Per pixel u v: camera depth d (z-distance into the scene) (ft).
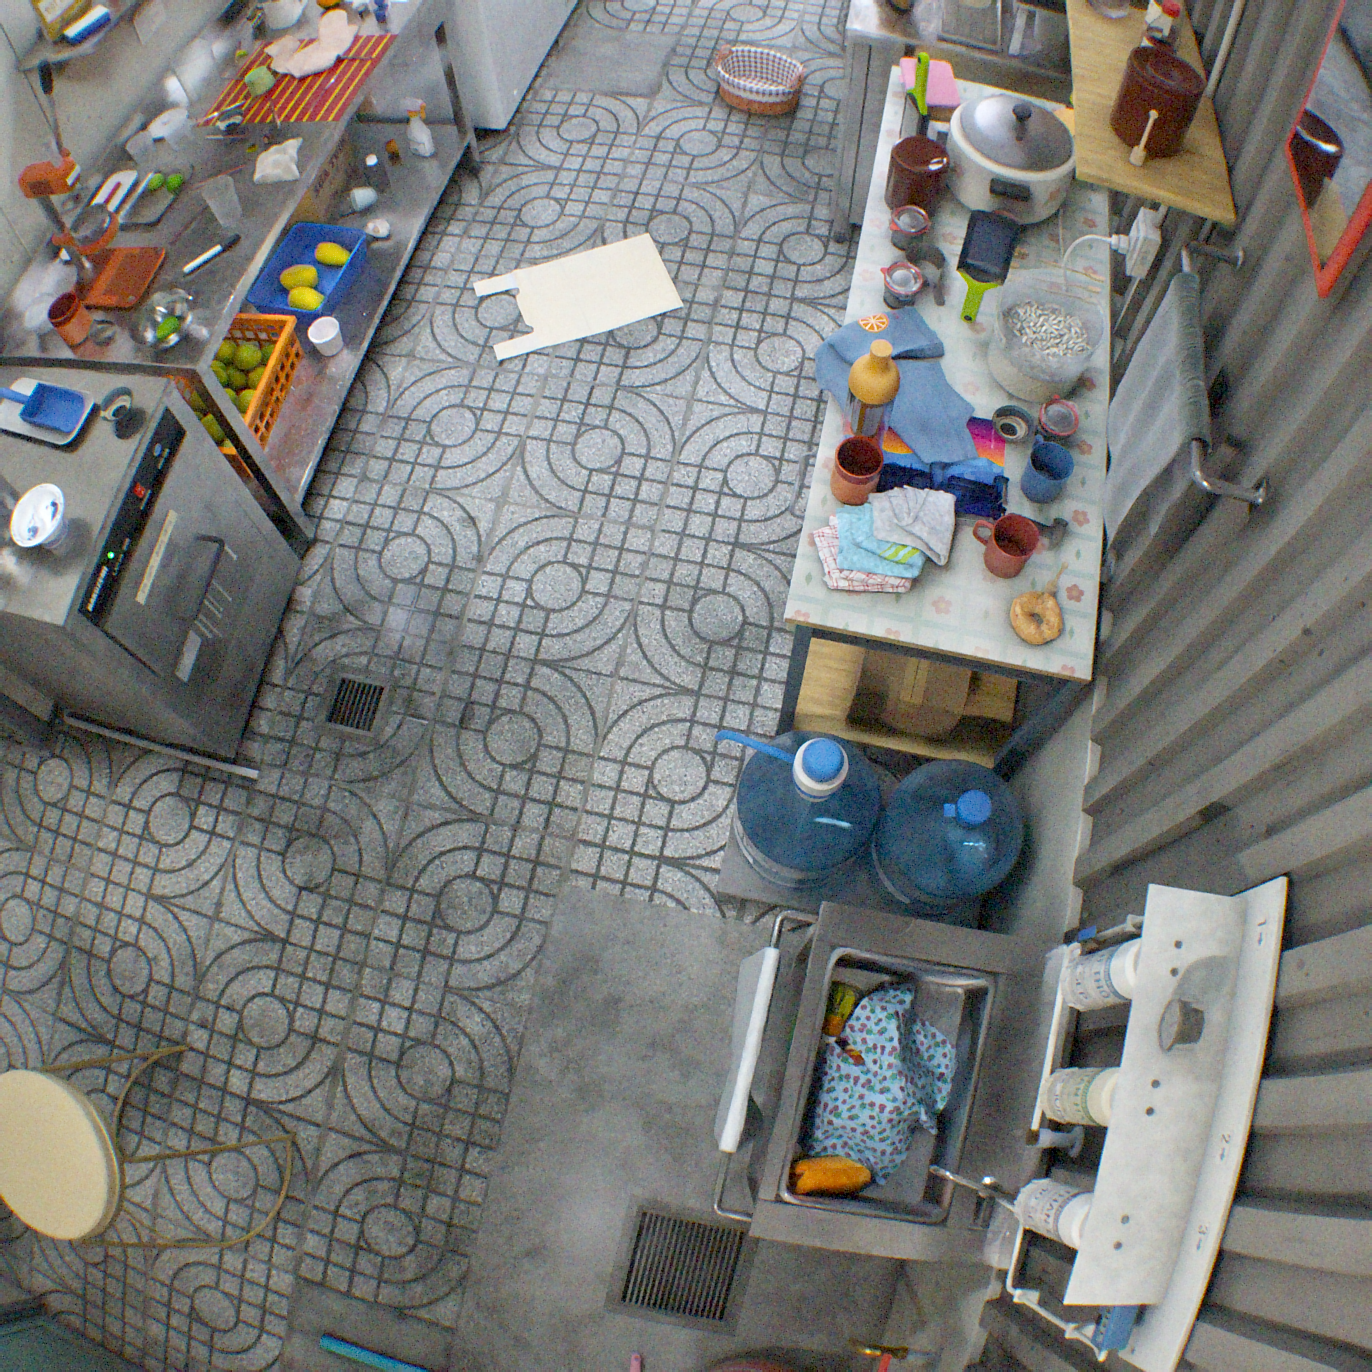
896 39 7.547
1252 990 3.062
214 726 7.726
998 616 5.972
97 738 8.492
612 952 7.921
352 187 9.775
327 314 9.092
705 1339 6.892
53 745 8.452
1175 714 4.565
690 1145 7.427
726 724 8.517
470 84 9.936
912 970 5.448
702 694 8.601
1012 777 7.807
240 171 7.053
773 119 10.830
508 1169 7.358
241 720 8.161
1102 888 5.308
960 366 6.548
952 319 6.677
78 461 5.958
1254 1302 2.379
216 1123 7.409
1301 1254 2.158
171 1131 7.364
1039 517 6.184
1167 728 4.638
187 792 8.335
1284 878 3.073
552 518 9.140
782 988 7.822
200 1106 7.452
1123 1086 3.104
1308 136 3.313
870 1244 4.781
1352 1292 1.864
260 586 8.044
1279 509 3.873
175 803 8.302
